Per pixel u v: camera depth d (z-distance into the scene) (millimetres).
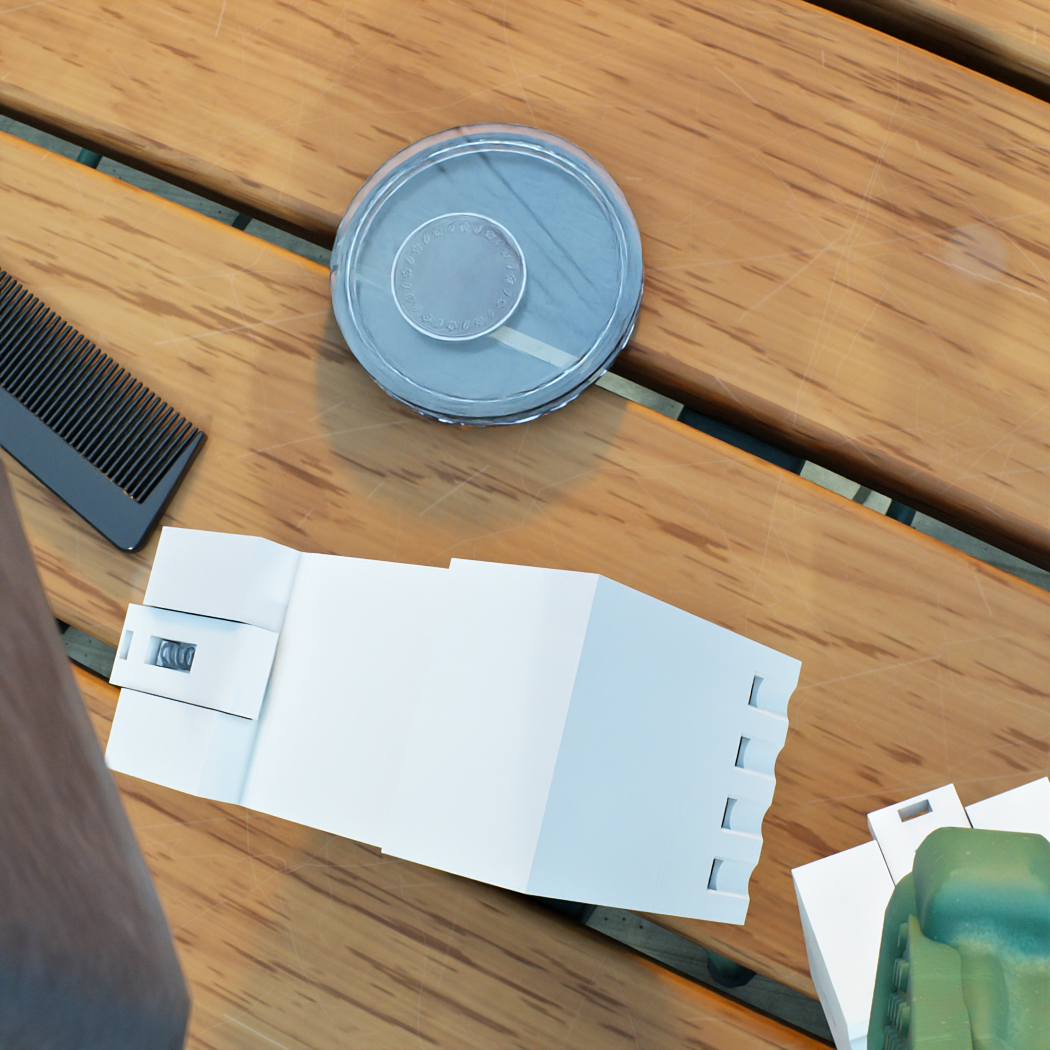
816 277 268
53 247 286
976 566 256
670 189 274
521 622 179
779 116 274
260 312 278
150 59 291
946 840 158
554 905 271
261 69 288
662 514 263
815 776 252
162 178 301
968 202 267
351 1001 254
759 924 249
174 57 291
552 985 251
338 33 287
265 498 272
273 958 257
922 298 265
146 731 217
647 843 185
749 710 199
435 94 283
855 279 267
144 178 1093
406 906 256
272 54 288
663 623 184
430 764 182
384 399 273
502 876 171
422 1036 252
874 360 264
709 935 250
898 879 196
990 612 254
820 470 998
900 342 264
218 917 259
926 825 199
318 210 281
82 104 291
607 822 178
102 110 290
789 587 258
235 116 287
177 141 287
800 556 259
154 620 223
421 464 270
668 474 264
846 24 276
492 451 269
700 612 259
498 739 176
